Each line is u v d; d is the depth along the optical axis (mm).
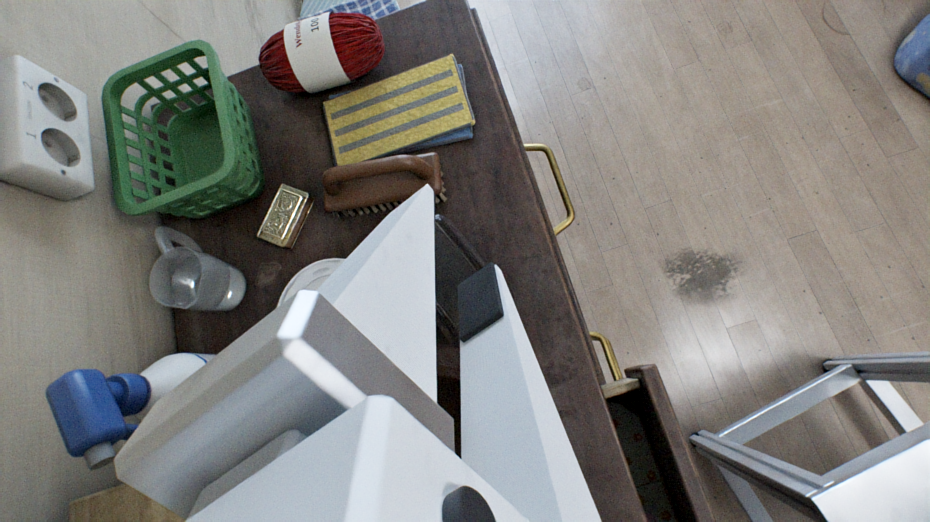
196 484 57
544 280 545
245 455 56
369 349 61
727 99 1398
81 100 544
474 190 584
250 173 590
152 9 803
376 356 61
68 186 503
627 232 1359
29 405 433
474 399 129
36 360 450
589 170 1419
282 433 54
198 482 57
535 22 1563
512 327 142
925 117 1297
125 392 409
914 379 912
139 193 570
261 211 627
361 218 601
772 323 1242
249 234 622
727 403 1217
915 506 599
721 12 1463
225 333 596
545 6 1571
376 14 1418
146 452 55
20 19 555
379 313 77
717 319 1267
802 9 1422
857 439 1155
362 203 567
